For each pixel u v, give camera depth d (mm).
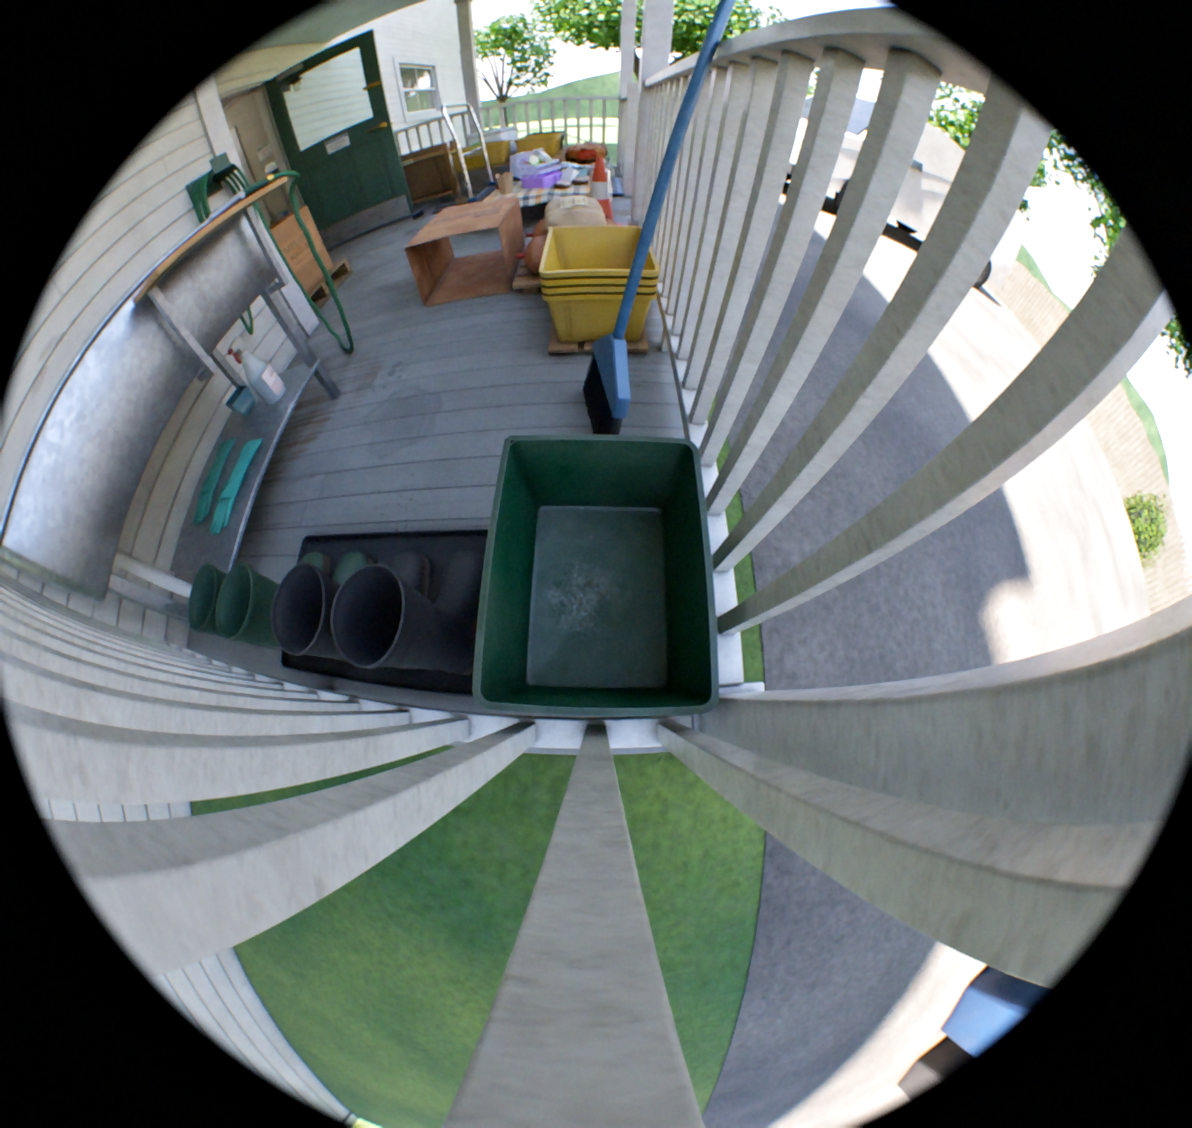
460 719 517
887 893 56
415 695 667
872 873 68
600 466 614
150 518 495
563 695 513
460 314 1123
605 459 598
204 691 210
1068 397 50
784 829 135
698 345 670
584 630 637
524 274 1151
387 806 125
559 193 1311
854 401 230
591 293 804
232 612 393
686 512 574
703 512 513
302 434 925
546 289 777
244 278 390
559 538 698
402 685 666
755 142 247
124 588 241
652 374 987
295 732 263
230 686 317
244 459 667
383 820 118
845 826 92
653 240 1001
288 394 771
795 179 198
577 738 535
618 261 997
